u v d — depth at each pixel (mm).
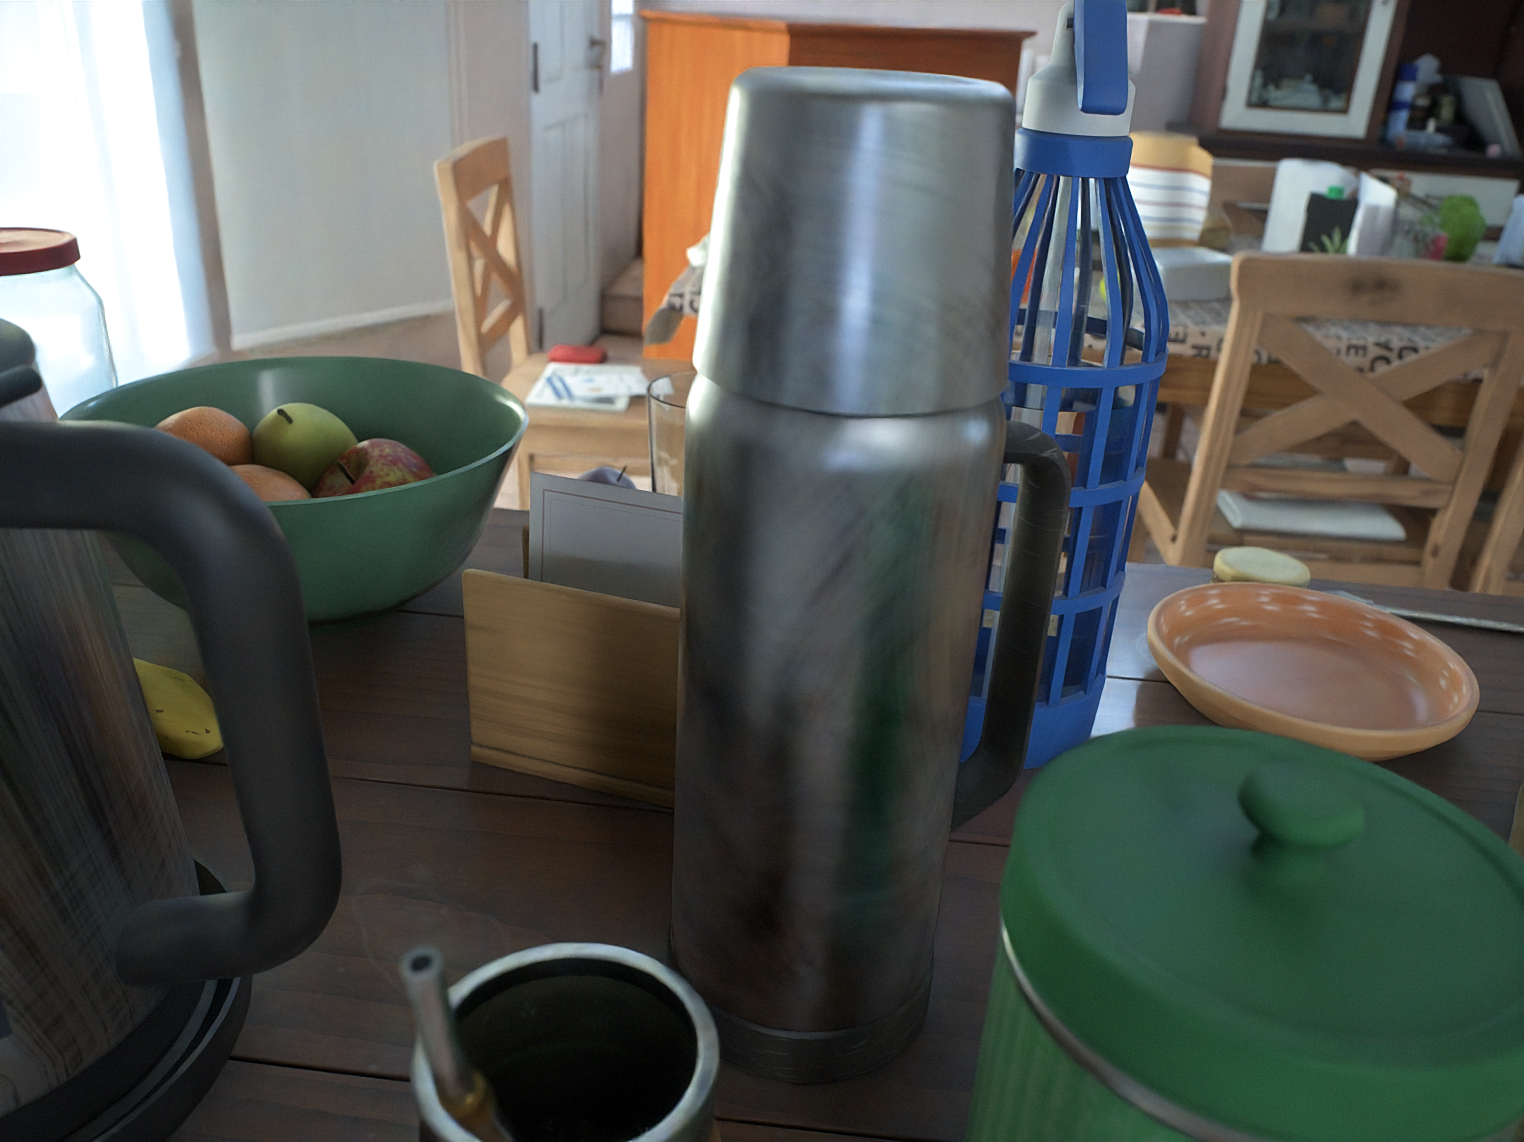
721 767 363
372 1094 390
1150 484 2286
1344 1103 213
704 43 3127
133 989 352
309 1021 415
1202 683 600
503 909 471
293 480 654
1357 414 1933
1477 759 602
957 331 308
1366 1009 223
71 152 2387
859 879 368
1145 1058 228
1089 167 485
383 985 432
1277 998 225
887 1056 407
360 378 765
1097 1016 234
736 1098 396
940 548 329
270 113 2933
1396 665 664
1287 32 4113
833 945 377
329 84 3021
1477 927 245
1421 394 2101
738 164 306
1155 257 2274
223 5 2774
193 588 286
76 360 2463
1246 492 2184
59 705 318
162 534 281
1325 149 3812
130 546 590
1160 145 2449
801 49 2969
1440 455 1954
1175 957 234
